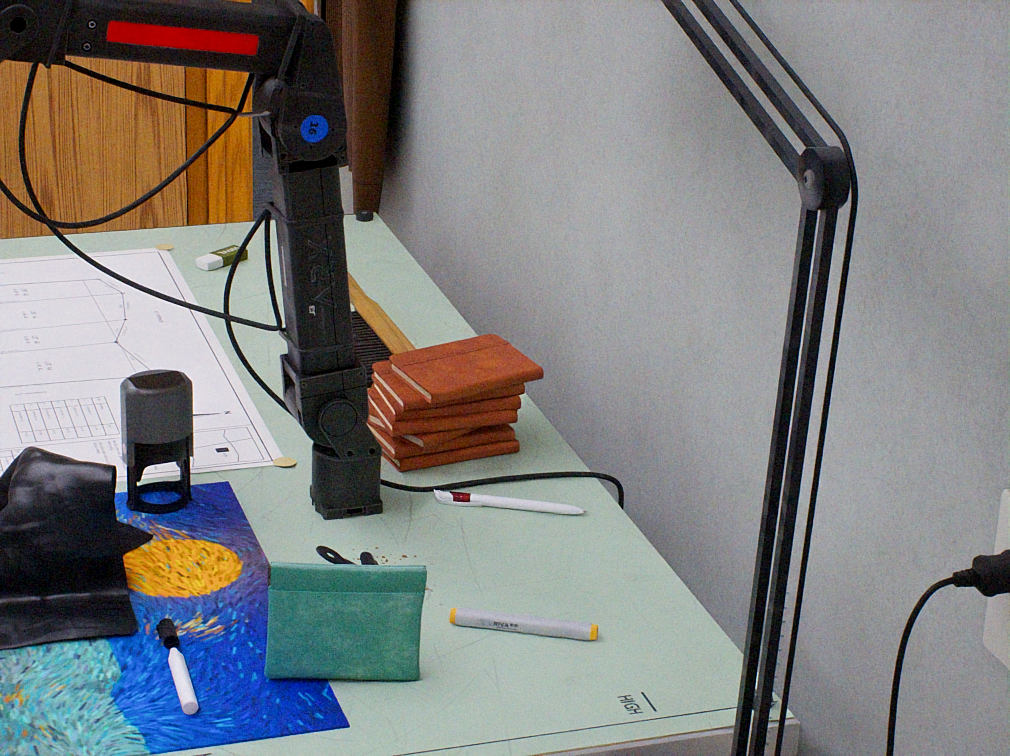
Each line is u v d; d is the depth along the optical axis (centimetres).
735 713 177.1
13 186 435.3
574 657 184.2
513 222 258.5
